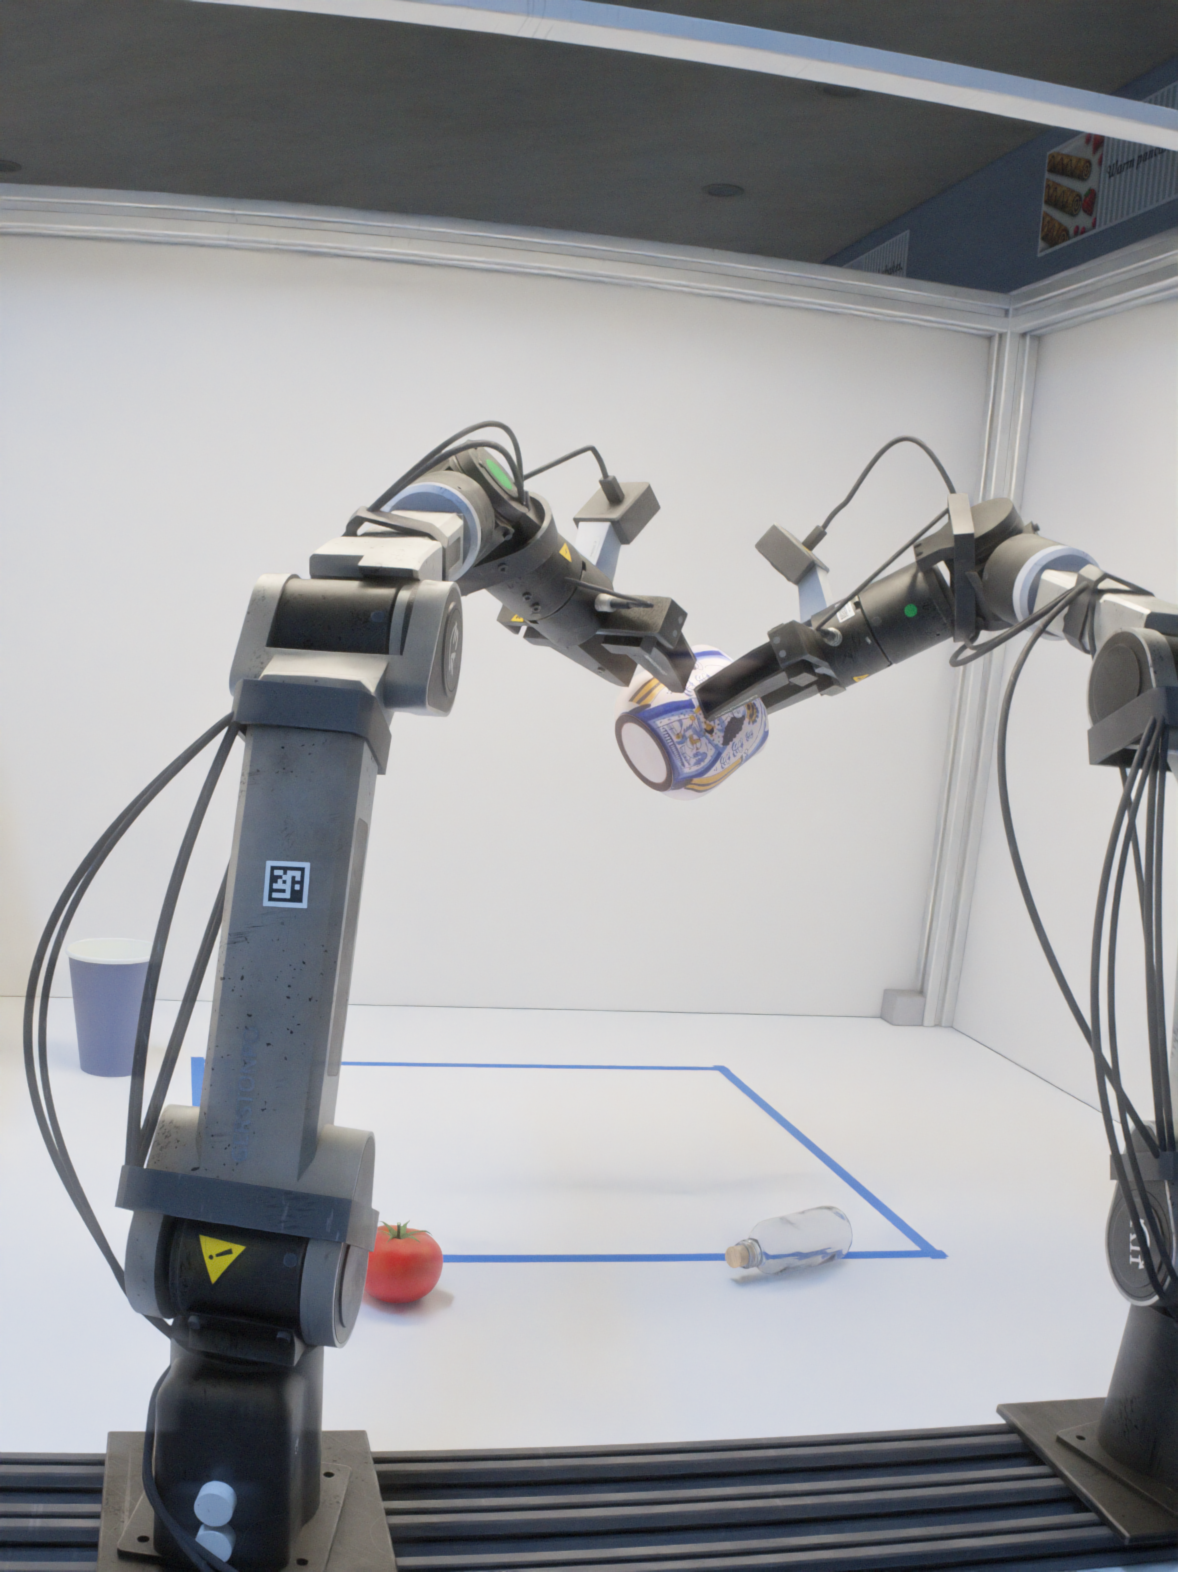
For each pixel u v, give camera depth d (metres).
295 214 1.370
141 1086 0.598
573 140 5.511
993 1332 0.916
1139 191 4.307
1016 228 5.092
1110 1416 0.716
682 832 1.631
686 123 5.206
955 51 4.284
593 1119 1.296
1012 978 1.568
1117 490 1.368
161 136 5.725
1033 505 1.520
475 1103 1.321
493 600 1.536
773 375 1.509
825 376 1.516
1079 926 1.442
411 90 5.077
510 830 1.604
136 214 1.358
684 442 1.517
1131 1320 0.706
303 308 1.432
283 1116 0.601
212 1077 0.608
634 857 1.631
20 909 1.555
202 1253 0.594
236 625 1.508
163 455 1.453
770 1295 0.960
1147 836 0.668
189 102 5.306
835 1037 1.620
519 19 0.902
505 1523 0.661
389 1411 0.791
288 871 0.605
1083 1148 1.287
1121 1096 0.647
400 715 1.555
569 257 1.414
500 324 1.461
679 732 1.034
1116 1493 0.685
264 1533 0.593
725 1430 0.788
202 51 4.781
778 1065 1.497
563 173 5.945
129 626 1.494
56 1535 0.633
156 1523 0.602
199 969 0.633
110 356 1.419
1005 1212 1.124
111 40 4.699
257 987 0.606
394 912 1.611
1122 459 1.358
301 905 0.603
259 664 0.642
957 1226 1.092
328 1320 0.585
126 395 1.432
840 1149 1.253
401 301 1.442
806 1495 0.695
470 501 0.796
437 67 4.835
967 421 1.549
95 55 4.840
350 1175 0.599
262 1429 0.582
